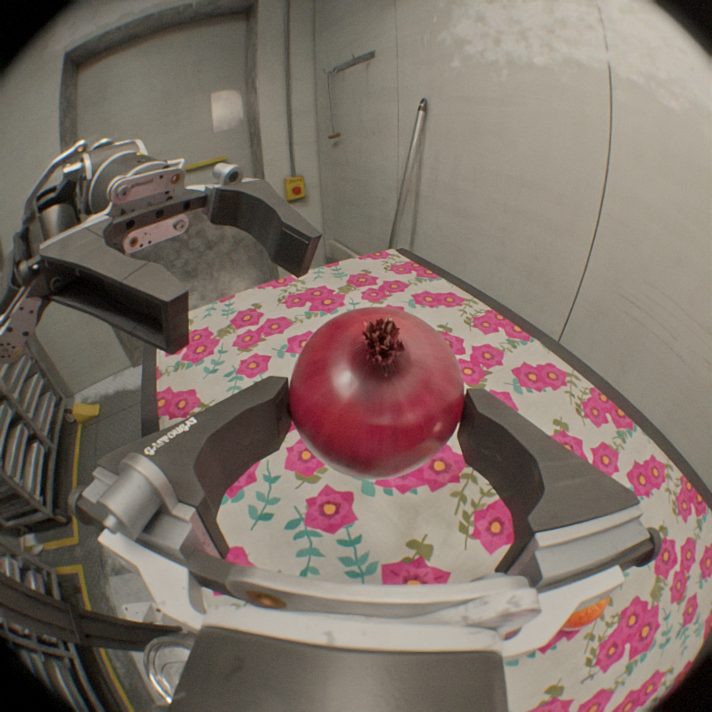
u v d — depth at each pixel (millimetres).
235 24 771
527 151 543
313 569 250
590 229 499
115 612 474
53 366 1164
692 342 323
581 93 308
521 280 758
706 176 146
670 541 170
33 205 90
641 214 356
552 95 377
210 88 1070
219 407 98
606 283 515
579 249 551
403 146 922
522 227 679
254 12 660
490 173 682
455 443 369
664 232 319
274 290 684
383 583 238
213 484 81
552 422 379
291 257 145
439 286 683
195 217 1597
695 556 118
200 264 1811
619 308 502
